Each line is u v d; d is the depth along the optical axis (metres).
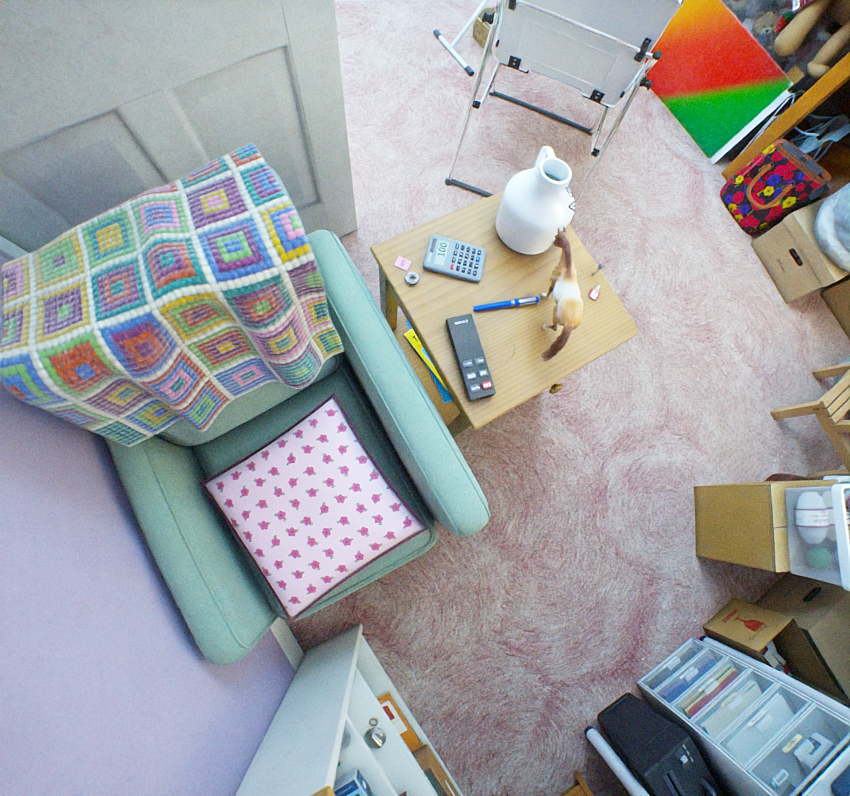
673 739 1.010
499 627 1.323
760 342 1.665
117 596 0.636
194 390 0.660
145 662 0.612
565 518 1.422
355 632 1.203
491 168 1.695
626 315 0.915
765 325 1.688
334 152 1.128
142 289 0.508
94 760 0.455
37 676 0.444
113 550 0.689
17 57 0.555
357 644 1.104
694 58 1.705
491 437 1.456
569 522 1.420
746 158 1.698
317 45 0.791
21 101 0.600
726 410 1.576
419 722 1.228
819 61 1.327
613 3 0.967
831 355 1.703
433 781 1.127
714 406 1.573
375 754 0.929
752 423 1.577
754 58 1.530
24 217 0.764
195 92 0.752
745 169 1.640
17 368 0.456
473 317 0.875
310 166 1.143
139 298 0.502
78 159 0.731
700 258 1.719
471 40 1.870
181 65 0.683
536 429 1.478
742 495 1.236
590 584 1.381
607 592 1.380
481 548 1.374
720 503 1.337
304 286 0.621
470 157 1.696
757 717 0.943
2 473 0.535
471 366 0.829
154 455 0.791
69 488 0.655
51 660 0.468
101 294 0.510
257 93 0.829
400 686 1.250
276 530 0.834
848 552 0.905
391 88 1.745
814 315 1.740
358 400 1.028
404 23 1.856
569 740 1.255
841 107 1.840
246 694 0.828
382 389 0.851
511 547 1.384
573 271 0.778
